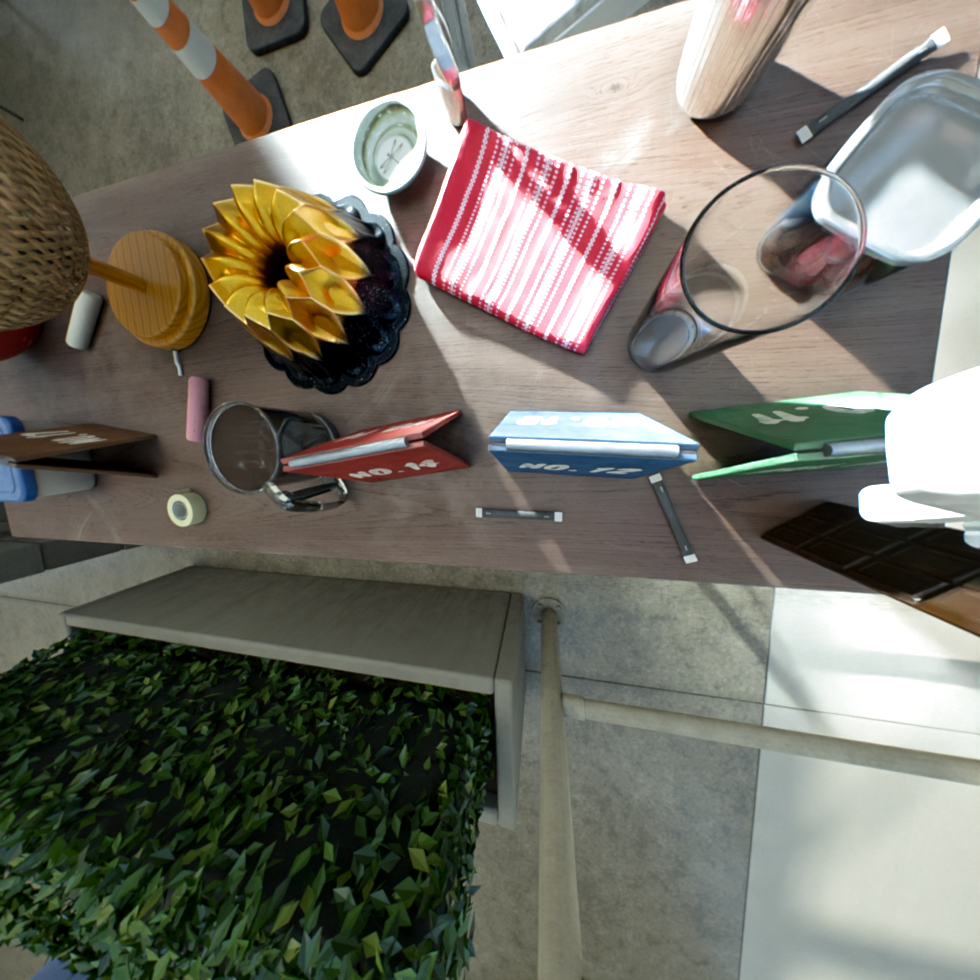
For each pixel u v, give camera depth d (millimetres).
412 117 307
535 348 327
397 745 656
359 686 849
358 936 415
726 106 253
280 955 388
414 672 753
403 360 362
